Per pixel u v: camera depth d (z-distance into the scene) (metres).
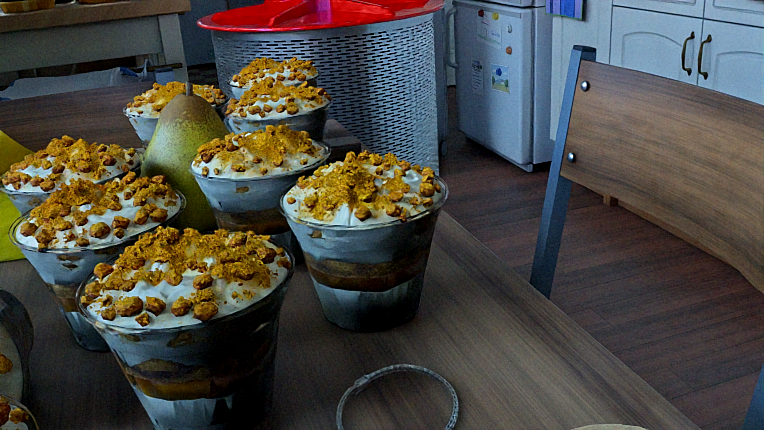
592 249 2.161
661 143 0.691
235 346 0.291
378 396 0.342
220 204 0.450
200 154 0.443
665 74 2.038
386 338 0.389
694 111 0.649
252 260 0.303
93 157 0.457
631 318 1.786
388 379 0.354
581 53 0.771
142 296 0.284
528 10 2.565
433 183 0.397
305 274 0.466
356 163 0.400
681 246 2.140
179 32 1.596
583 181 0.783
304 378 0.359
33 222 0.373
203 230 0.546
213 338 0.281
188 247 0.311
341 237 0.358
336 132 0.777
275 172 0.435
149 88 0.815
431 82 1.206
